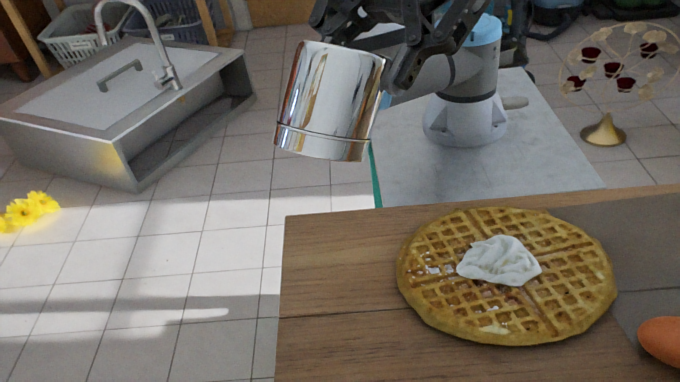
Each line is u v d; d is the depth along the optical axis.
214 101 2.619
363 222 0.619
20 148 2.239
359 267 0.567
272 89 2.663
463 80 0.837
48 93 2.251
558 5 2.794
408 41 0.429
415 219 0.616
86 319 1.653
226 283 1.717
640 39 2.741
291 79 0.425
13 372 1.529
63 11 2.999
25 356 1.567
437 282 0.524
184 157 2.270
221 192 2.074
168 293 1.706
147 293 1.713
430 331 0.499
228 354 1.515
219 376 1.464
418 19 0.430
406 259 0.551
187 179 2.156
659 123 2.179
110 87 2.245
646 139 2.106
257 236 1.871
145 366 1.507
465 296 0.513
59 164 2.198
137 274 1.780
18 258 1.887
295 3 3.153
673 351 0.429
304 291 0.548
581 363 0.462
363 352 0.488
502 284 0.516
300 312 0.529
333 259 0.579
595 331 0.485
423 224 0.594
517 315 0.491
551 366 0.462
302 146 0.420
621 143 2.092
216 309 1.641
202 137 2.332
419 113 1.003
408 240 0.578
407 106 1.026
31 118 2.100
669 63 2.535
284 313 0.529
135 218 1.999
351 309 0.526
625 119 2.220
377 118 1.002
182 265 1.794
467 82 0.846
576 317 0.480
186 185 2.126
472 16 0.428
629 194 0.618
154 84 2.101
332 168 2.132
